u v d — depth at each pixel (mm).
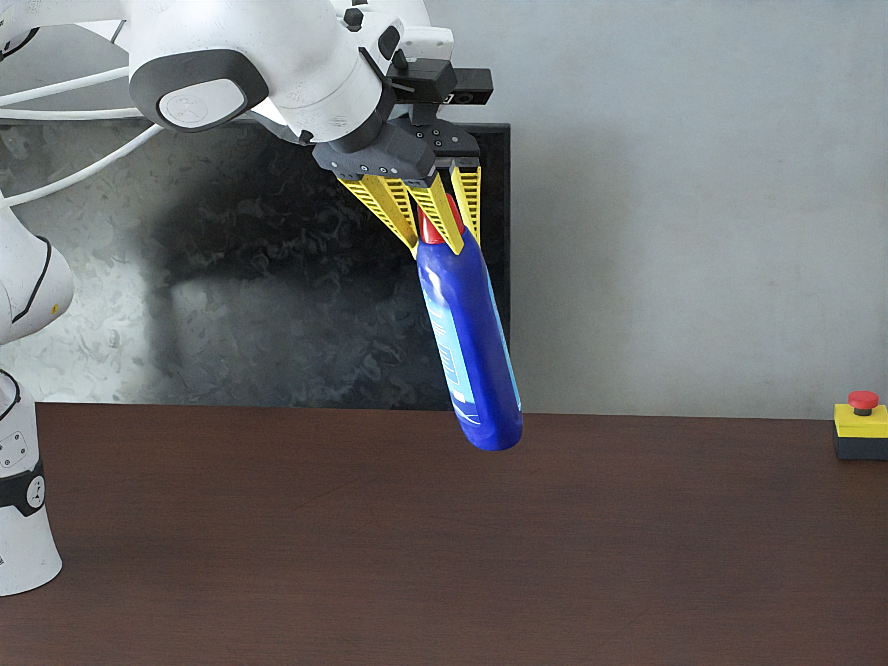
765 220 3308
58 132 3201
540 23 3243
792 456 2728
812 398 3399
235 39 1613
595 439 2791
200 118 1657
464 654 2210
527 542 2479
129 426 2852
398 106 2053
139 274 3265
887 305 3332
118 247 3253
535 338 3418
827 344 3365
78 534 2513
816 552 2445
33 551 2370
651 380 3419
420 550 2460
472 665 2187
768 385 3400
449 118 3310
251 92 1641
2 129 3210
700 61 3234
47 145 3210
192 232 3231
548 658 2200
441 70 1744
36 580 2372
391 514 2561
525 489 2632
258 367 3295
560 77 3268
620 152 3297
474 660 2197
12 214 2303
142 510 2579
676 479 2658
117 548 2473
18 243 2294
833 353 3369
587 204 3332
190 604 2330
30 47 3348
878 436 2701
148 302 3279
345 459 2732
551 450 2755
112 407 2922
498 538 2491
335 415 2885
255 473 2689
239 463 2722
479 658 2202
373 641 2241
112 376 3328
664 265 3351
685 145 3282
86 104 3370
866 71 3211
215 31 1610
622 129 3284
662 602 2324
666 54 3237
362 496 2615
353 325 3253
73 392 3345
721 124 3264
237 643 2239
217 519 2551
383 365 3270
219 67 1619
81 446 2784
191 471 2698
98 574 2406
